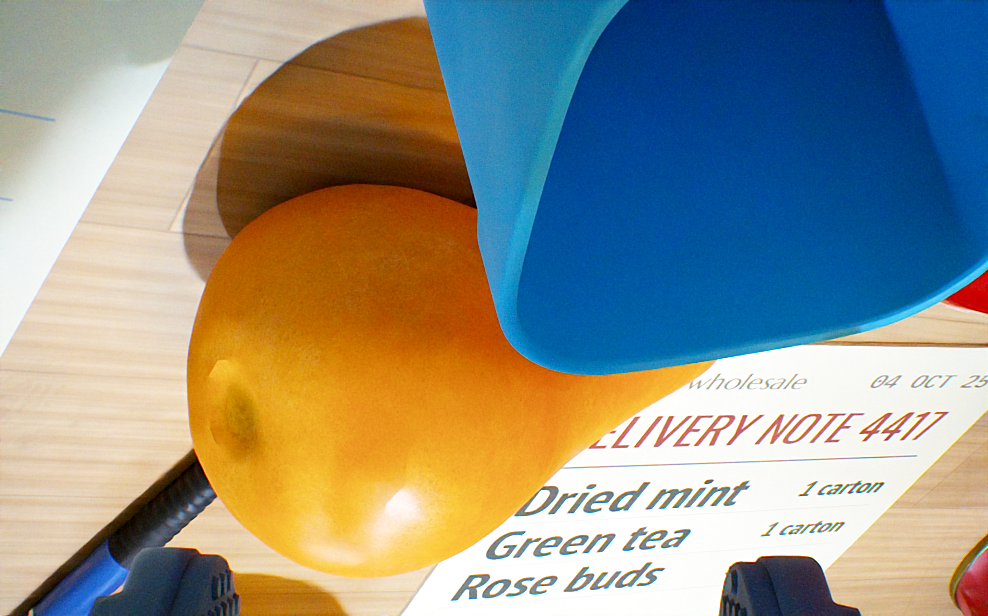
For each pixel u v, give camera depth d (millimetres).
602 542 436
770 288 181
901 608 557
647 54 198
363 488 251
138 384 315
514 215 145
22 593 364
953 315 400
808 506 460
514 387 257
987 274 246
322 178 285
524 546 423
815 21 196
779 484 442
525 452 263
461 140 166
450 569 420
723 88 197
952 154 181
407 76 271
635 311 175
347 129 277
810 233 186
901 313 181
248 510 265
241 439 263
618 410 294
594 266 177
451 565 418
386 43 263
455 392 250
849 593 529
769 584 189
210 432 267
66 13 220
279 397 252
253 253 261
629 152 188
